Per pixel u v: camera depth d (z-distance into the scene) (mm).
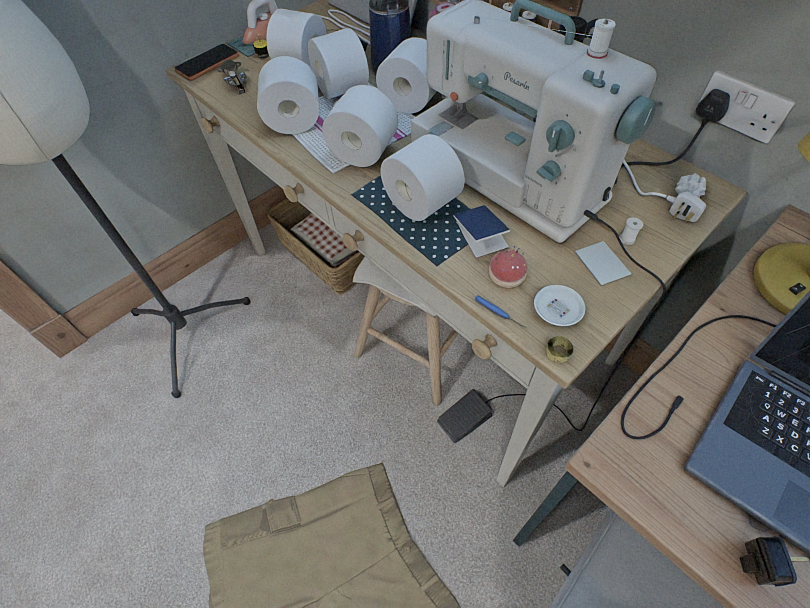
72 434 1538
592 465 705
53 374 1659
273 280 1854
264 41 1323
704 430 720
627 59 771
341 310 1768
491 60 829
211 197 1770
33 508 1416
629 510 670
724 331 821
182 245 1794
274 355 1673
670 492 681
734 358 793
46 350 1712
